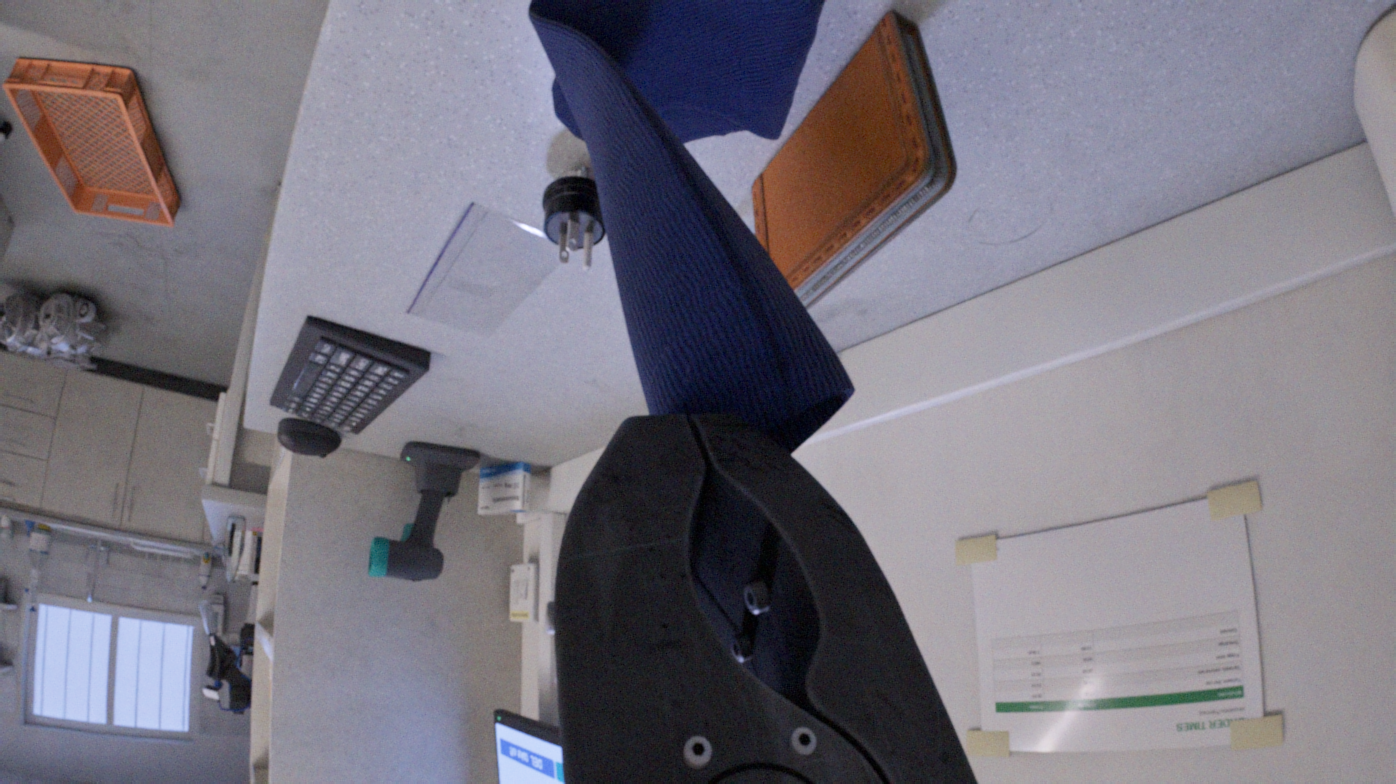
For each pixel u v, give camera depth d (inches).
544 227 12.41
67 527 90.90
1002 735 15.25
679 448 5.33
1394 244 8.10
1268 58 7.79
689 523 4.43
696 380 6.33
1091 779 13.08
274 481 50.03
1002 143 11.54
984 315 17.55
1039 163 11.99
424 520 32.48
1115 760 12.71
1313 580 9.60
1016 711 15.11
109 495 98.12
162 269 75.78
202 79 46.37
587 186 12.12
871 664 3.59
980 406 17.93
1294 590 9.96
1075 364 15.63
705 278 6.33
